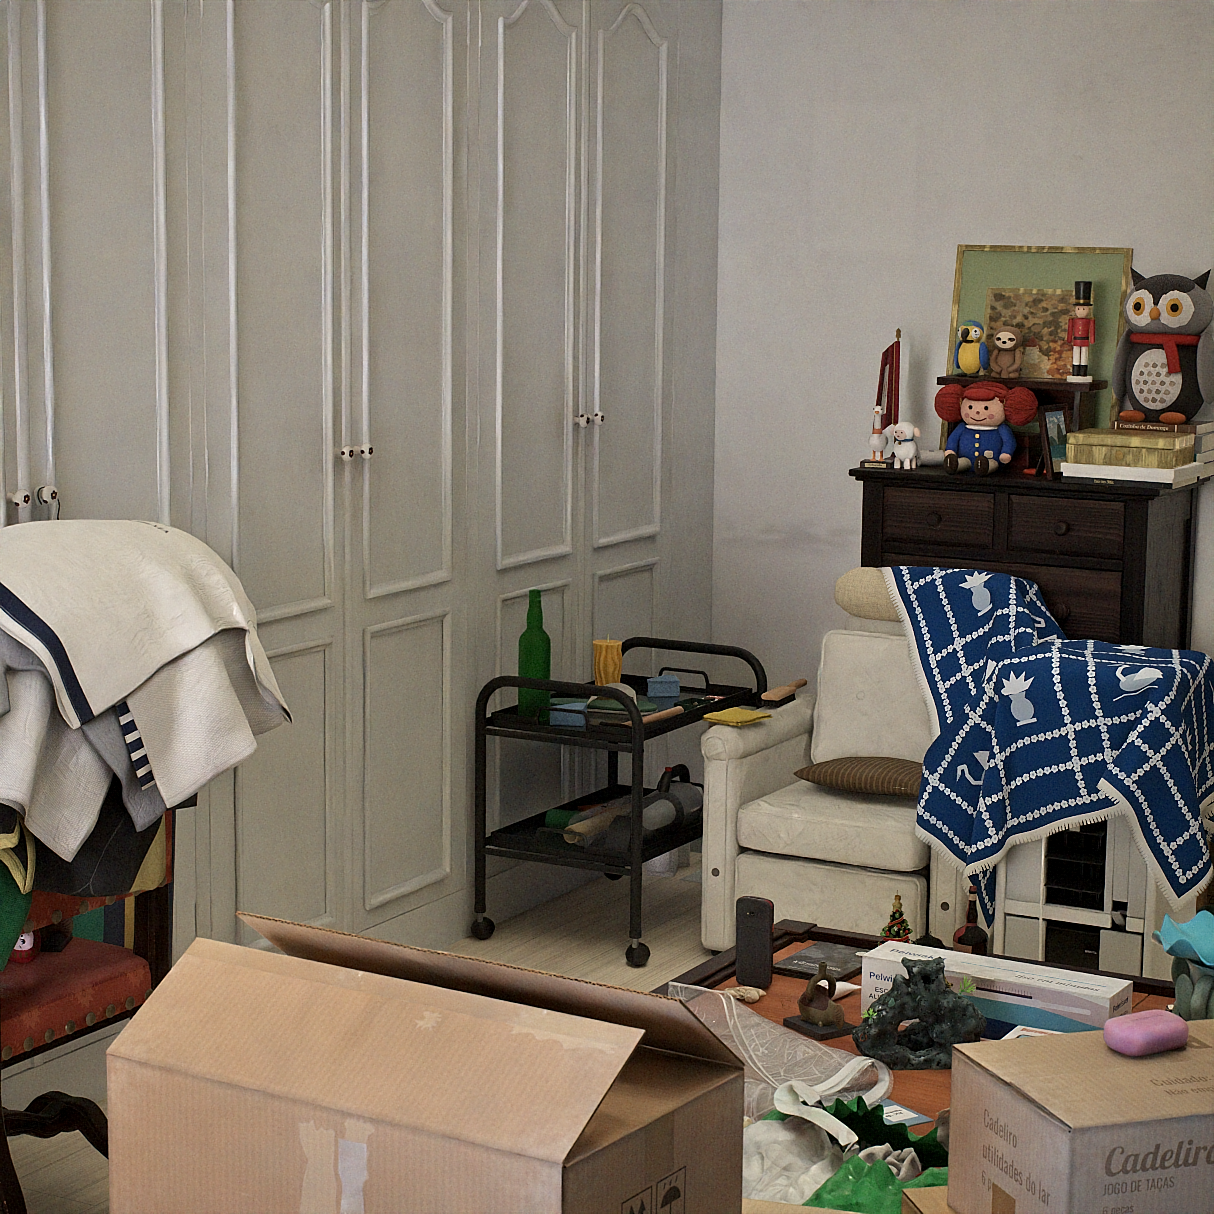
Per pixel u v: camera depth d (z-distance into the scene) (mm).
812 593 6883
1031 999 4318
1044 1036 2682
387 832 5739
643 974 5801
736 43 6786
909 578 6040
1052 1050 2637
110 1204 2446
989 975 4361
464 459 5885
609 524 6496
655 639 6426
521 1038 2286
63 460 4710
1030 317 6460
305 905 5489
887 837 5638
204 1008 2432
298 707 5407
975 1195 2615
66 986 4116
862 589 6117
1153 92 6282
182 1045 2401
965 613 5964
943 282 6598
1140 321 6177
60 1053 4841
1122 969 5379
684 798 6093
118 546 3971
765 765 5954
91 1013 4141
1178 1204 2472
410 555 5726
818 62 6684
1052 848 5450
